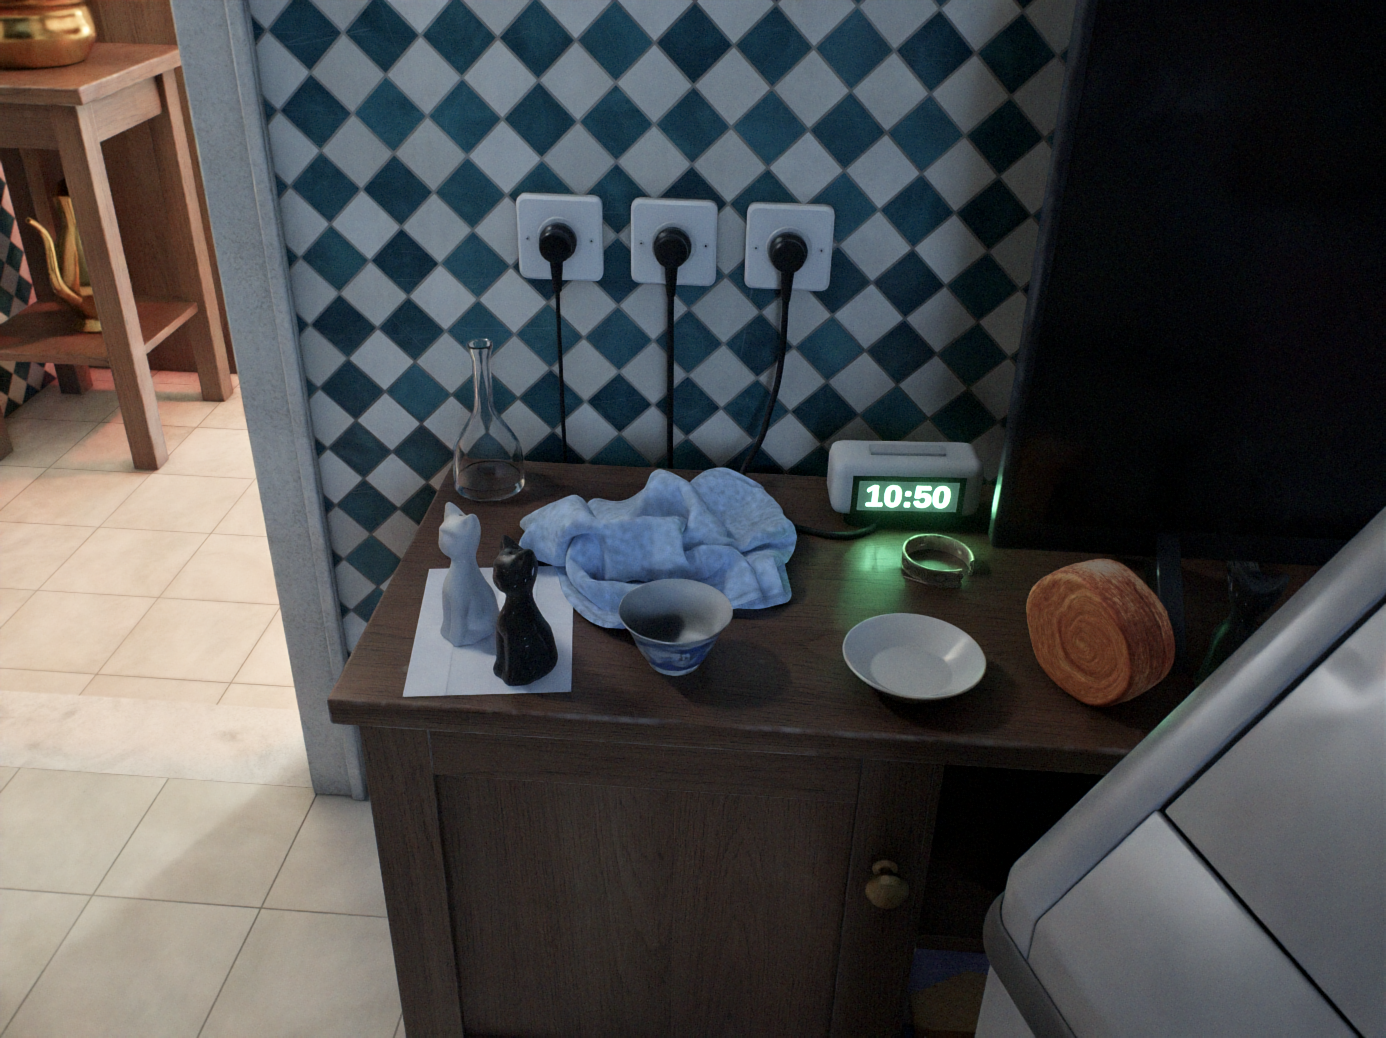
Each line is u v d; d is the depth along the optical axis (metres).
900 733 0.892
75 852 1.473
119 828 1.508
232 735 1.662
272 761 1.618
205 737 1.657
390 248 1.204
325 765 1.540
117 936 1.366
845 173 1.132
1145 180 0.860
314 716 1.500
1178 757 0.560
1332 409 0.934
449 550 0.935
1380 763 0.494
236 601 1.939
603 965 1.071
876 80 1.089
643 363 1.244
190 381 2.667
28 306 2.432
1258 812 0.520
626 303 1.213
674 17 1.076
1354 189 0.852
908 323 1.200
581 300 1.215
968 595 1.051
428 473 1.329
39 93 1.942
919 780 0.927
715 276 1.184
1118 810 0.569
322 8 1.095
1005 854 1.120
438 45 1.104
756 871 0.999
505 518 1.150
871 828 0.955
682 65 1.096
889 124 1.107
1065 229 0.881
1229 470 0.966
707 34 1.081
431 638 0.981
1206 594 1.059
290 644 1.447
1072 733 0.895
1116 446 0.963
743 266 1.185
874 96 1.096
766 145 1.125
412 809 0.983
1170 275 0.892
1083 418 0.954
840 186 1.139
